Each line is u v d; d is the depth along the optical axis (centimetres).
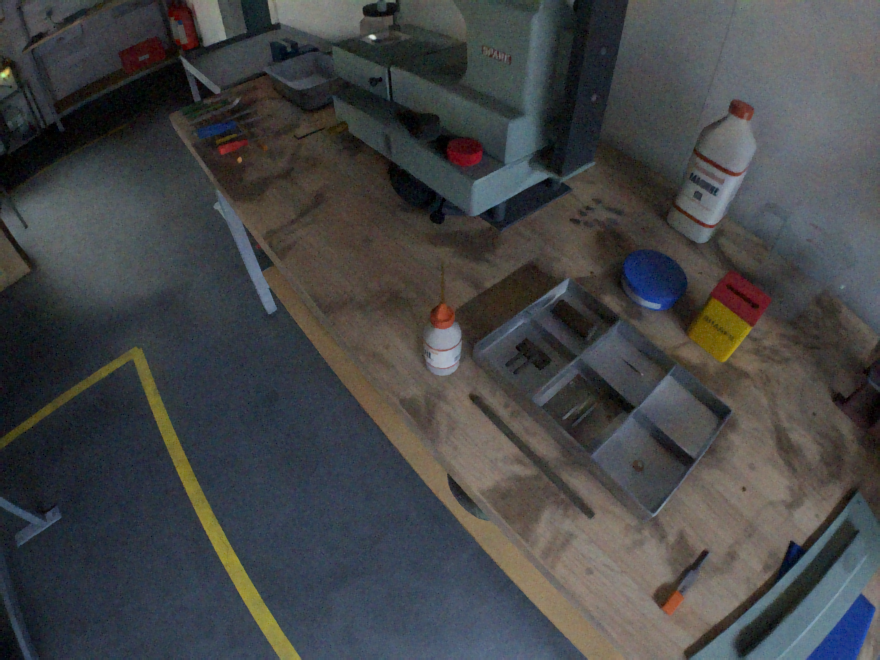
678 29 62.7
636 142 83.4
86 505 120.3
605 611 37.6
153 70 364.5
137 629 97.8
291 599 108.6
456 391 53.5
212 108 101.1
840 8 37.9
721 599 36.8
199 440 137.9
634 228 71.9
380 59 65.2
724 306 50.4
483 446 49.1
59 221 217.6
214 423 142.0
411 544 119.4
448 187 59.5
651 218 73.7
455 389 53.7
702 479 45.5
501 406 52.2
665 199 77.3
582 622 88.5
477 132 57.0
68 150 276.3
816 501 42.0
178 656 94.8
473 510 53.5
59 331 166.1
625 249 68.6
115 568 108.7
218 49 160.3
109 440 135.9
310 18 155.7
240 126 93.8
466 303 61.8
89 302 176.6
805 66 48.7
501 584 112.0
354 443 138.8
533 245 69.0
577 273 65.3
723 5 53.7
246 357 158.7
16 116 275.4
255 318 170.0
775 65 52.8
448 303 61.9
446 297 62.5
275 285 153.5
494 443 49.3
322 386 151.5
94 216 217.5
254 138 88.4
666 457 47.0
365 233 70.9
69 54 293.3
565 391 52.4
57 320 170.1
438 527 122.5
